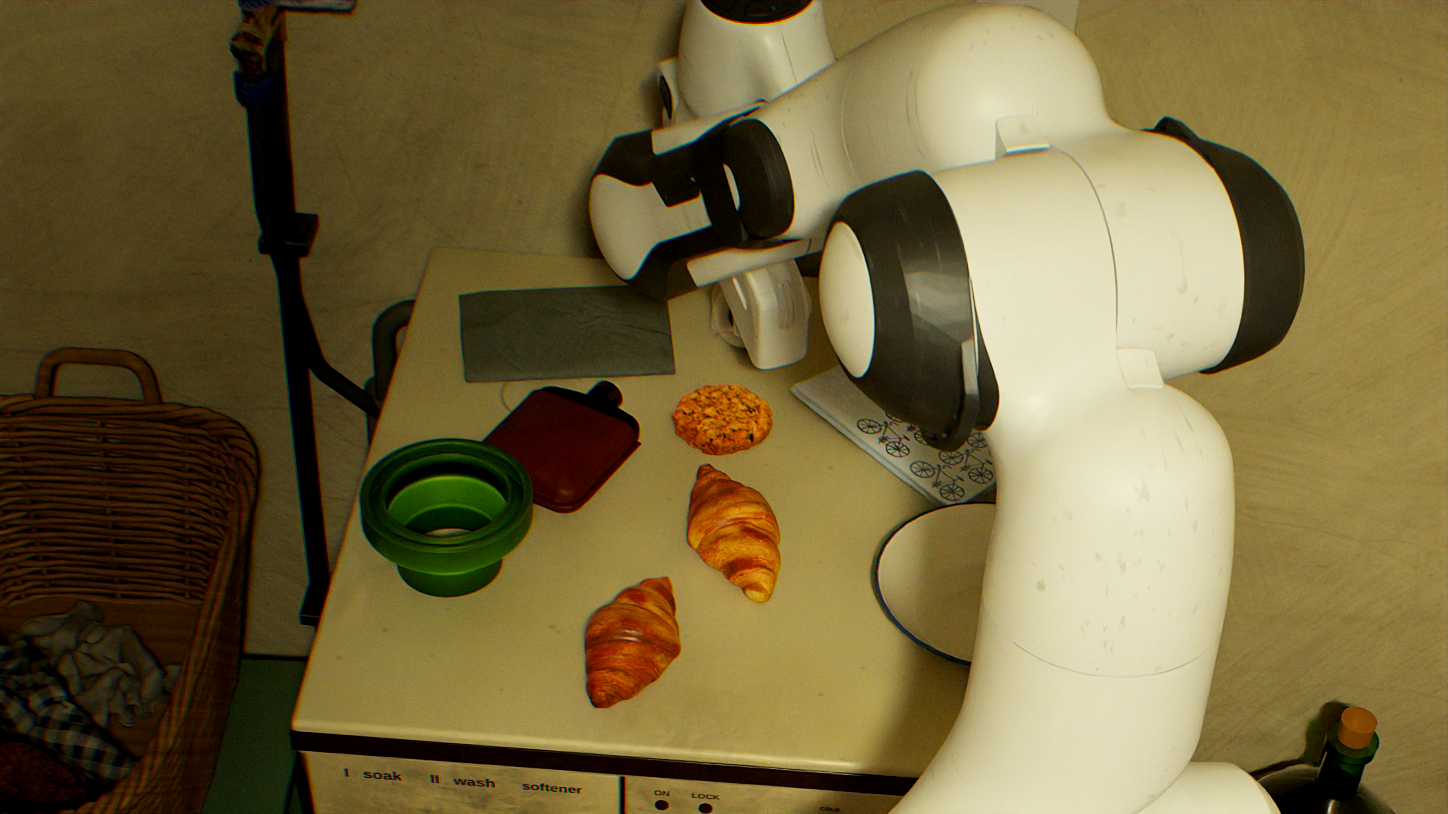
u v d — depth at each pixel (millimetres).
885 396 950
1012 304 927
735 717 1509
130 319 1928
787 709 1523
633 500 1634
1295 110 1861
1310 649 2347
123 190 1825
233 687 1974
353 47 1747
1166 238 950
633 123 1827
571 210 1887
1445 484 2186
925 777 1089
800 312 1440
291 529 2133
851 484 1688
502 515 1508
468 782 1498
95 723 1900
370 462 1614
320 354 1886
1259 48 1814
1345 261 1982
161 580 2025
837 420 1712
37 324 1921
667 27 1761
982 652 1020
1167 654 983
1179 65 1822
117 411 1897
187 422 1909
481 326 1725
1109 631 966
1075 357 947
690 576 1592
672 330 1776
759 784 1506
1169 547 947
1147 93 1841
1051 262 930
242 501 1844
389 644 1497
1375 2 1786
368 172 1839
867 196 929
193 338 1951
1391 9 1791
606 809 1527
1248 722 2424
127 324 1932
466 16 1736
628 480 1648
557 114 1814
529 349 1714
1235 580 2267
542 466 1596
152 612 2030
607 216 1249
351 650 1487
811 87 1090
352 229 1881
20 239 1850
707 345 1771
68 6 1686
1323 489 2183
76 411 1893
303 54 1746
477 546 1483
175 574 2017
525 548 1582
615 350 1731
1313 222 1948
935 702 1552
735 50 1264
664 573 1589
